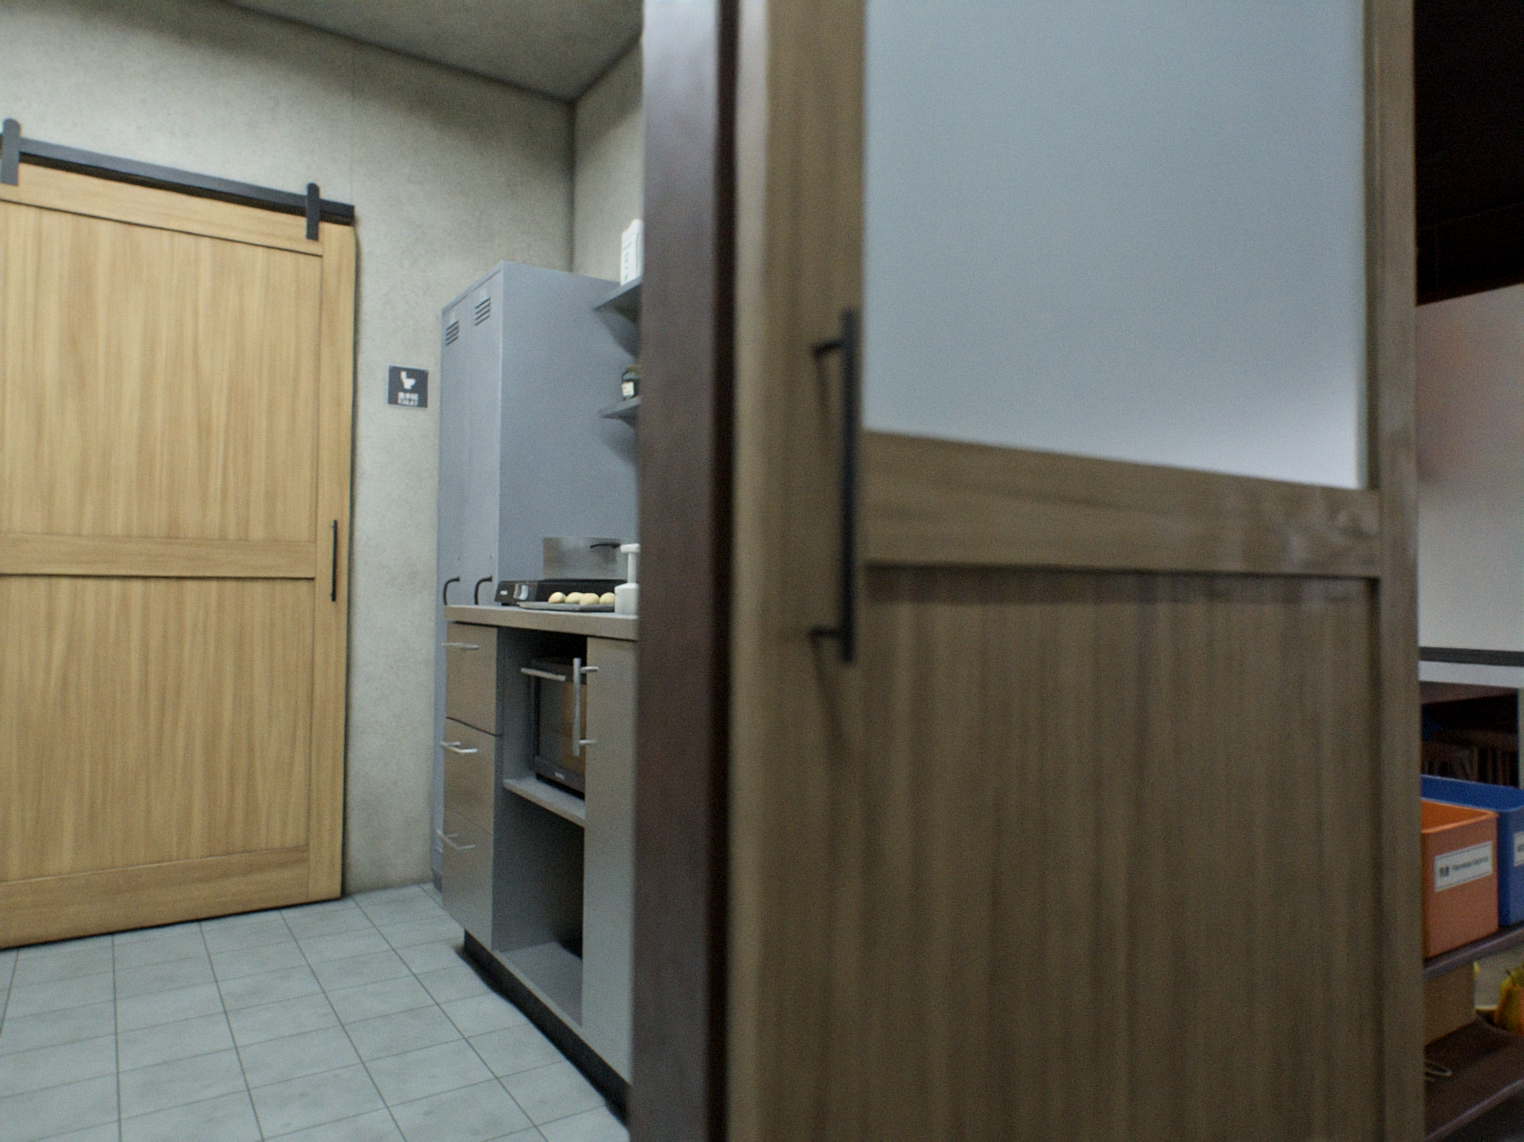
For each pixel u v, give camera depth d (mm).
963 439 797
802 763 703
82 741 2633
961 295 816
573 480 2779
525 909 2262
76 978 2364
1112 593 906
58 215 2628
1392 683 1162
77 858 2621
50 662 2599
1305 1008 1065
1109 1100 889
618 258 3148
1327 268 1129
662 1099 797
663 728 811
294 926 2738
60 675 2610
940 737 788
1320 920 1085
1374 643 1157
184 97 2831
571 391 2782
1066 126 891
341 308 2996
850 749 726
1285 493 1047
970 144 825
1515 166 4268
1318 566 1079
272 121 2954
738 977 699
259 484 2875
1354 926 1123
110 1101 1805
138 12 2774
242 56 2914
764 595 688
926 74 800
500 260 3322
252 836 2846
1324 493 1089
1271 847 1037
